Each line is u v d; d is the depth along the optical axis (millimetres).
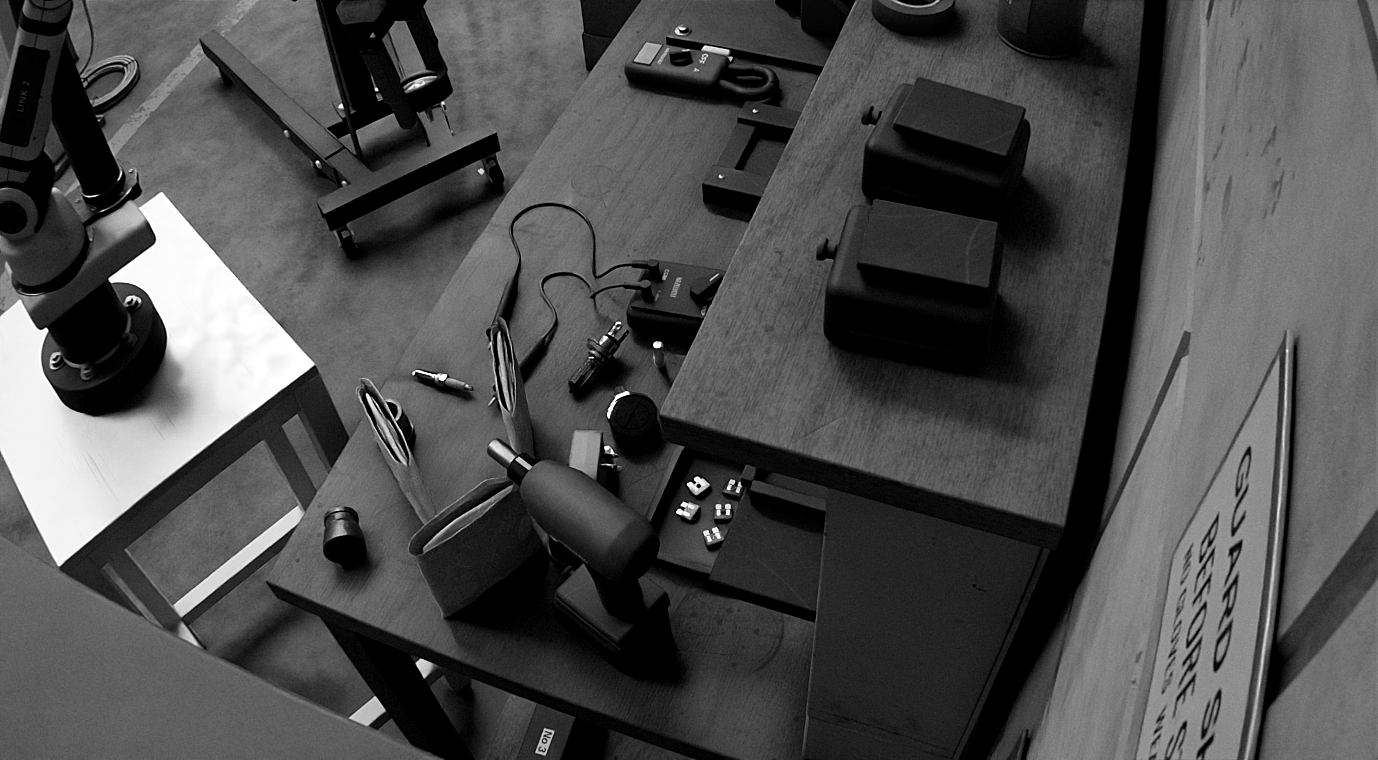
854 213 638
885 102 765
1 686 317
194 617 1959
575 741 1661
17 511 2247
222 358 1293
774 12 1659
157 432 1231
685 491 1178
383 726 1945
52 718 311
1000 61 791
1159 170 707
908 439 599
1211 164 476
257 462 2305
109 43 3367
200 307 1345
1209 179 474
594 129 1533
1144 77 995
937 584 687
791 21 1643
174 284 1373
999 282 662
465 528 1021
